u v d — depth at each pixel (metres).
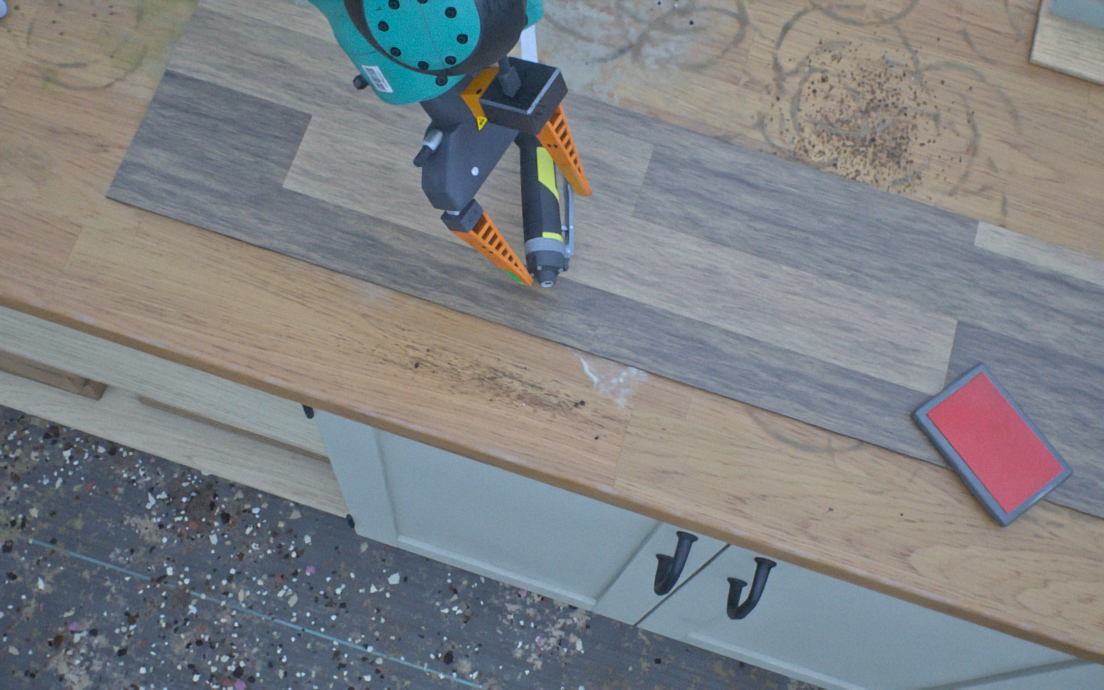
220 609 1.803
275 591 1.816
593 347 1.008
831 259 1.047
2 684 1.750
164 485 1.854
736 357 1.014
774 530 0.974
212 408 1.466
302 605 1.812
